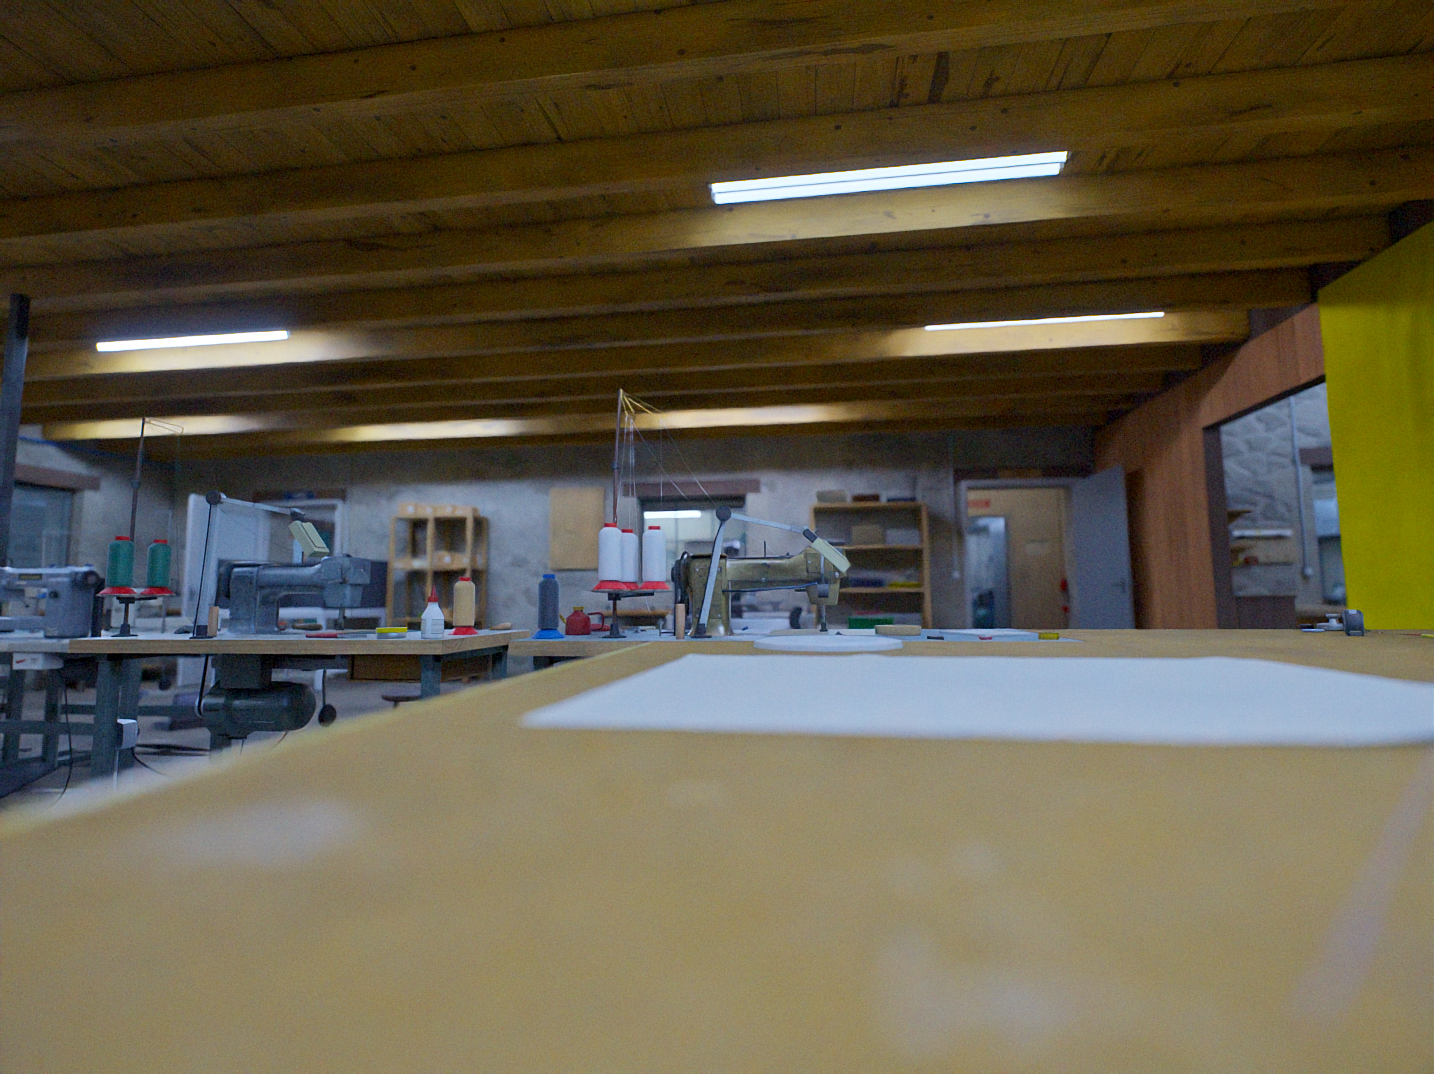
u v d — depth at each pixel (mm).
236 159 3101
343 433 7696
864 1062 168
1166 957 216
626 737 563
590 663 1206
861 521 7787
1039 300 4410
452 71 2413
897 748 515
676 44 2302
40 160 3101
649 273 4160
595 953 221
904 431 7469
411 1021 186
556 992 199
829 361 5215
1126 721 612
